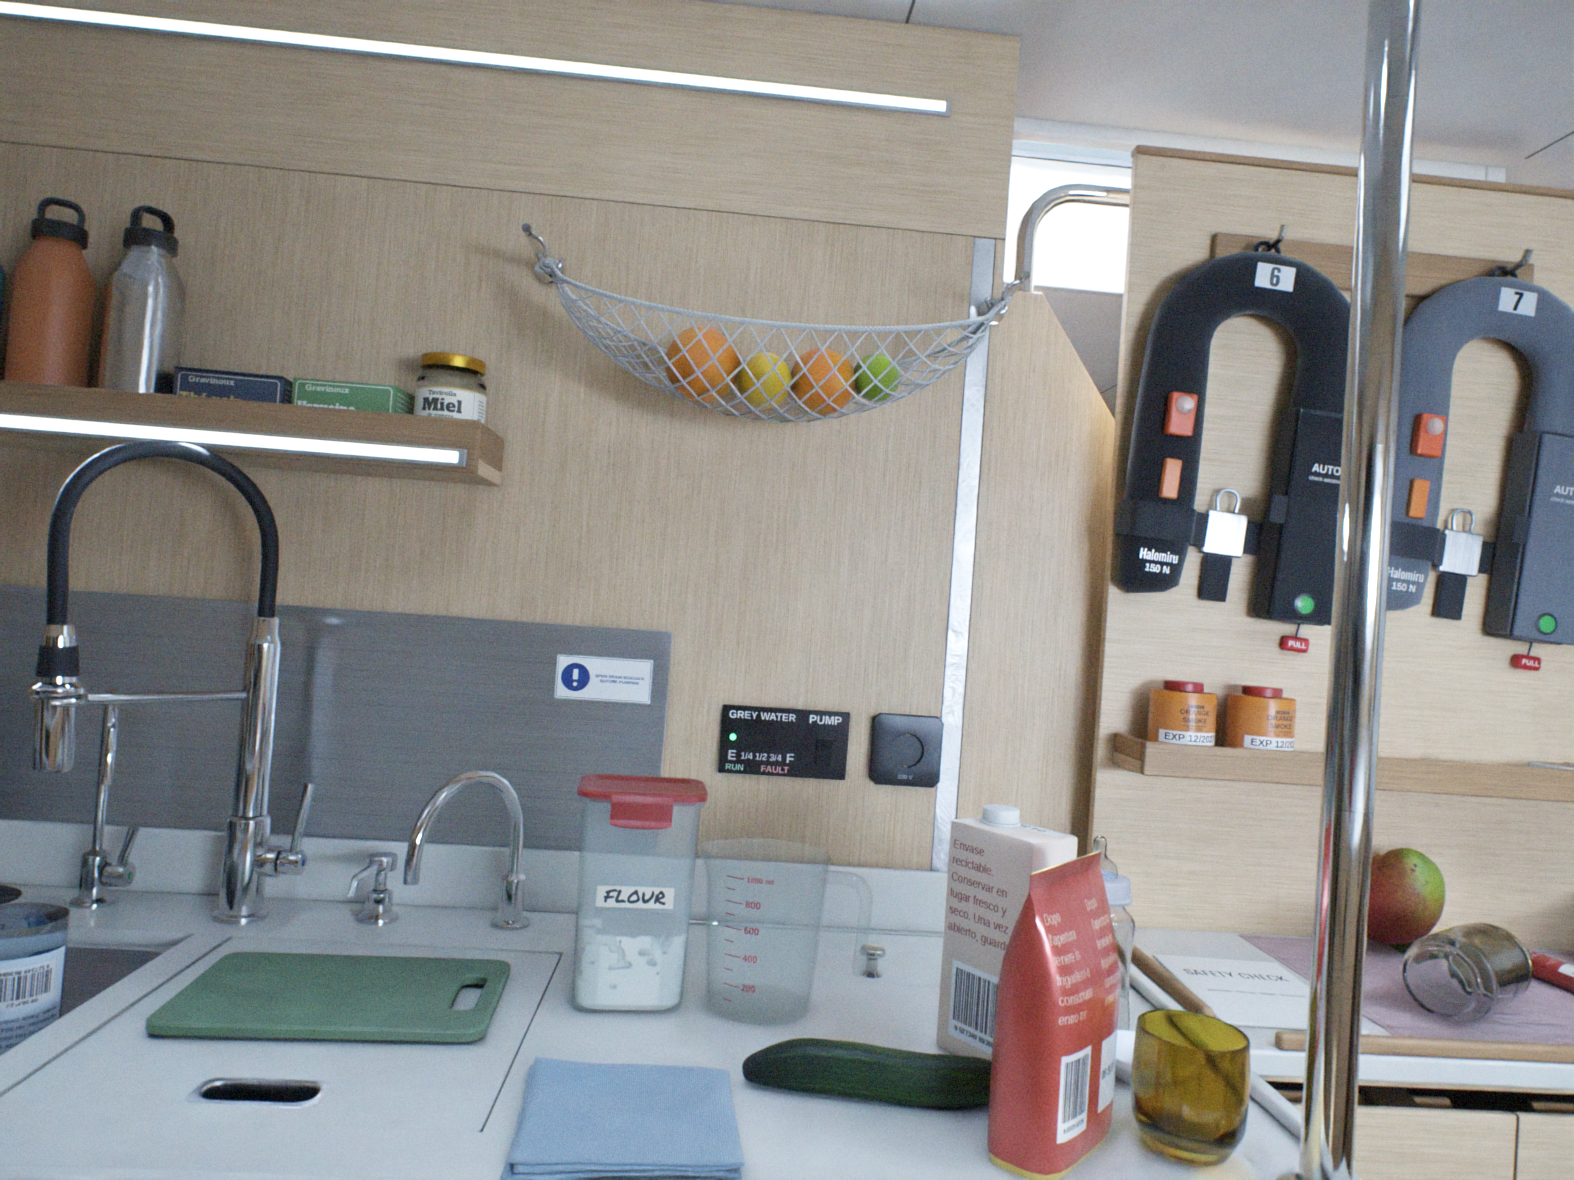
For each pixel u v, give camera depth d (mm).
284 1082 764
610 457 1238
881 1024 950
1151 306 1415
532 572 1229
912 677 1257
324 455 1083
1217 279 1355
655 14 1251
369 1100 747
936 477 1264
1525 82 1303
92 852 1120
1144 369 1372
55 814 1183
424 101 1231
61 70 1204
